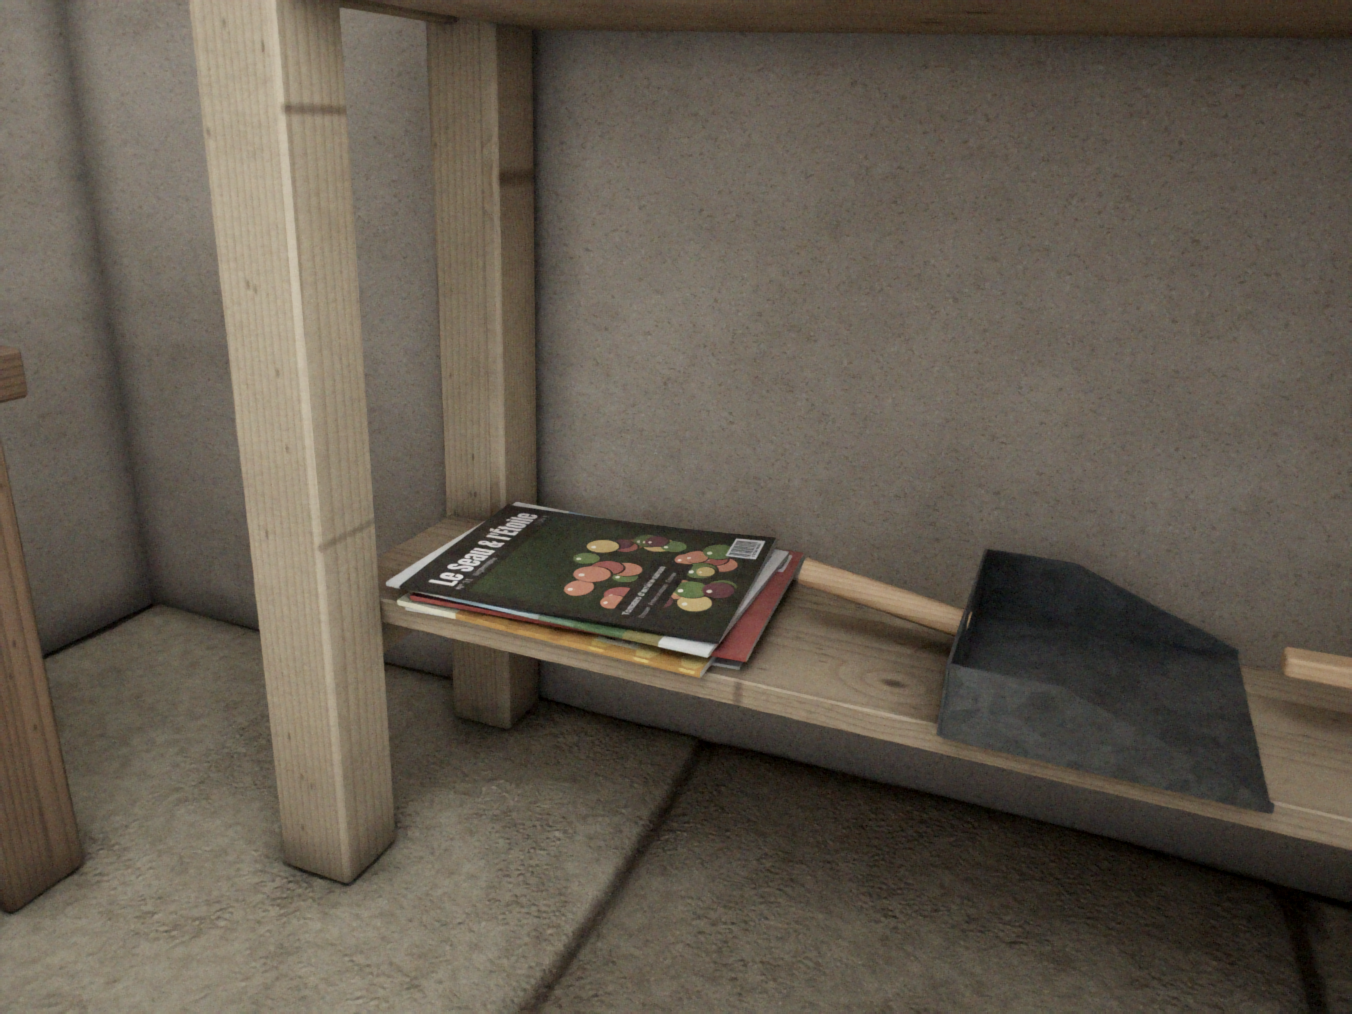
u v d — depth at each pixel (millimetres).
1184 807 675
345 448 795
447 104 925
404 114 1042
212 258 1187
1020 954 854
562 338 1055
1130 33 748
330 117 722
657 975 817
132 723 1117
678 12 730
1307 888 952
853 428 972
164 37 1119
